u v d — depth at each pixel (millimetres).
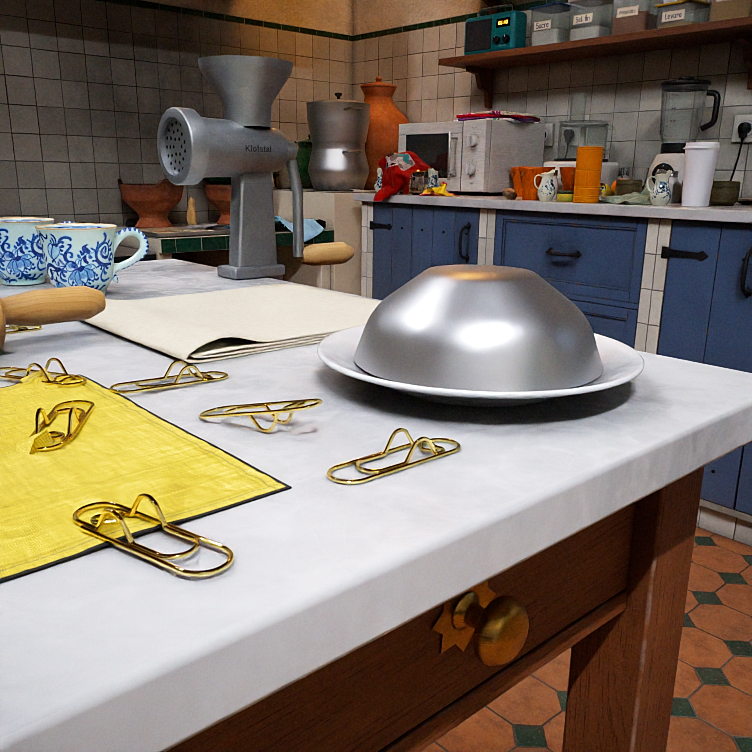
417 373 413
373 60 3635
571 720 560
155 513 285
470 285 427
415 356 415
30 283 828
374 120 3295
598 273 2256
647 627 498
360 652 333
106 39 2947
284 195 3278
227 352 524
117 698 194
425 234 2752
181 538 269
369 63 3659
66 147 2931
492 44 2918
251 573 246
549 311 424
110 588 237
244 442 364
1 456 337
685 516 500
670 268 2078
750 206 2138
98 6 2903
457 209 2617
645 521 484
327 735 329
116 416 395
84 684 193
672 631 527
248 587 238
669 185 2303
